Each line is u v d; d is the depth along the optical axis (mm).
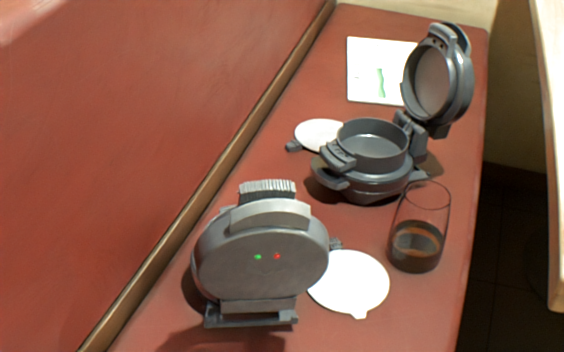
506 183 1630
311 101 1219
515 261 1390
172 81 794
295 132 1119
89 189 661
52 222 609
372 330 748
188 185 910
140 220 787
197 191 960
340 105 1202
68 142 609
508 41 1480
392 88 1232
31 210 574
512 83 1519
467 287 1343
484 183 1658
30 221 575
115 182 709
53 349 654
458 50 904
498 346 1184
